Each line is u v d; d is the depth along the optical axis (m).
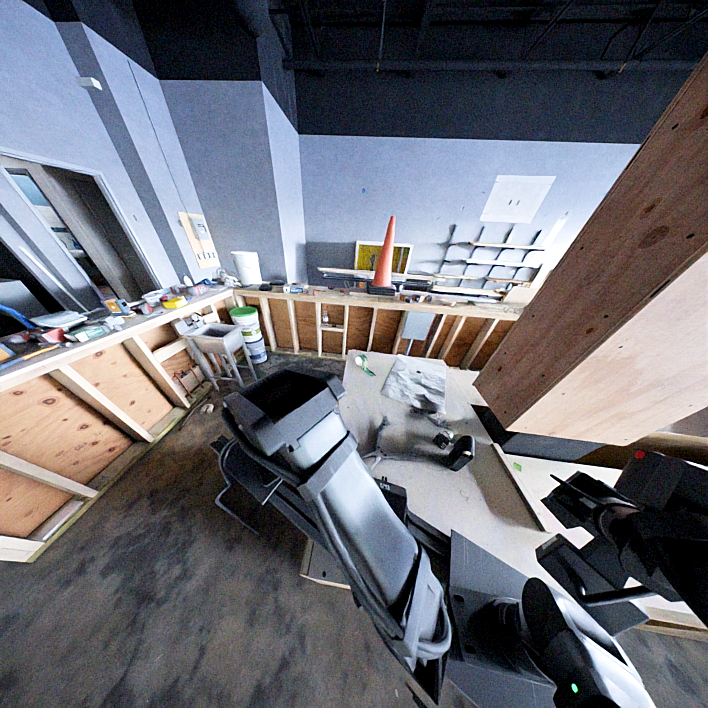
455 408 0.723
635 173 0.331
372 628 0.859
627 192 0.338
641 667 0.814
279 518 1.170
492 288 5.226
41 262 2.057
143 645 0.793
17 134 1.837
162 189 2.868
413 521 0.394
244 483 0.430
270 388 0.190
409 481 0.494
